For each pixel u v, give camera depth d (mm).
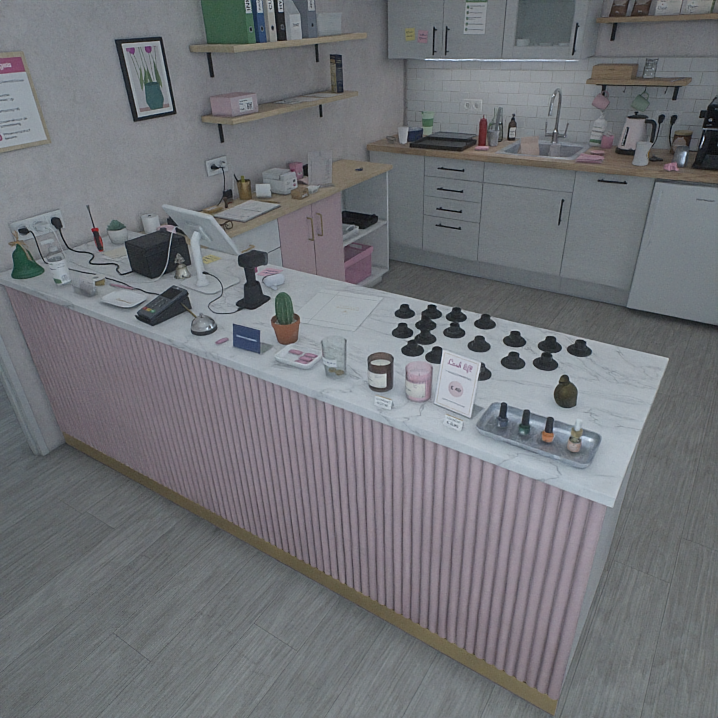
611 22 3479
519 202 3896
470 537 1516
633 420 1400
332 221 3544
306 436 1712
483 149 3953
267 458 1890
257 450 1895
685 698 1718
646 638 1878
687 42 3496
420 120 4620
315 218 3394
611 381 1545
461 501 1473
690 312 3583
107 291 2168
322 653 1868
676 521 2288
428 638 1852
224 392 1859
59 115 2420
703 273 3445
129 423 2330
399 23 4047
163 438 2224
